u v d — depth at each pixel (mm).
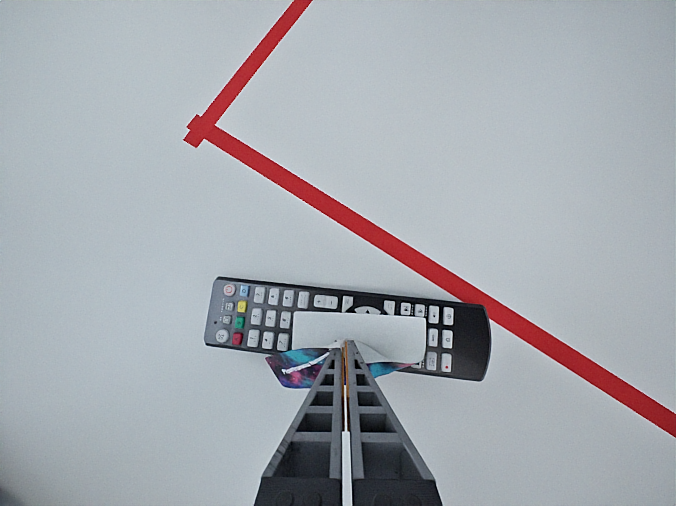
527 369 190
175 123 225
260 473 182
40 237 211
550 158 216
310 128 222
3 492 181
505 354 192
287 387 183
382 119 223
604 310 196
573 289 199
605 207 208
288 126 223
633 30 235
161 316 200
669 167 213
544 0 241
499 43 234
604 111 222
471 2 241
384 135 221
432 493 64
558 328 194
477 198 211
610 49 232
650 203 209
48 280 205
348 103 226
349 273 203
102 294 203
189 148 221
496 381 189
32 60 238
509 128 220
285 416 188
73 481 182
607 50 231
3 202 216
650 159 214
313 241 207
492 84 227
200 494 180
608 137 218
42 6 248
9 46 241
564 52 231
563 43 233
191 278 204
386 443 80
